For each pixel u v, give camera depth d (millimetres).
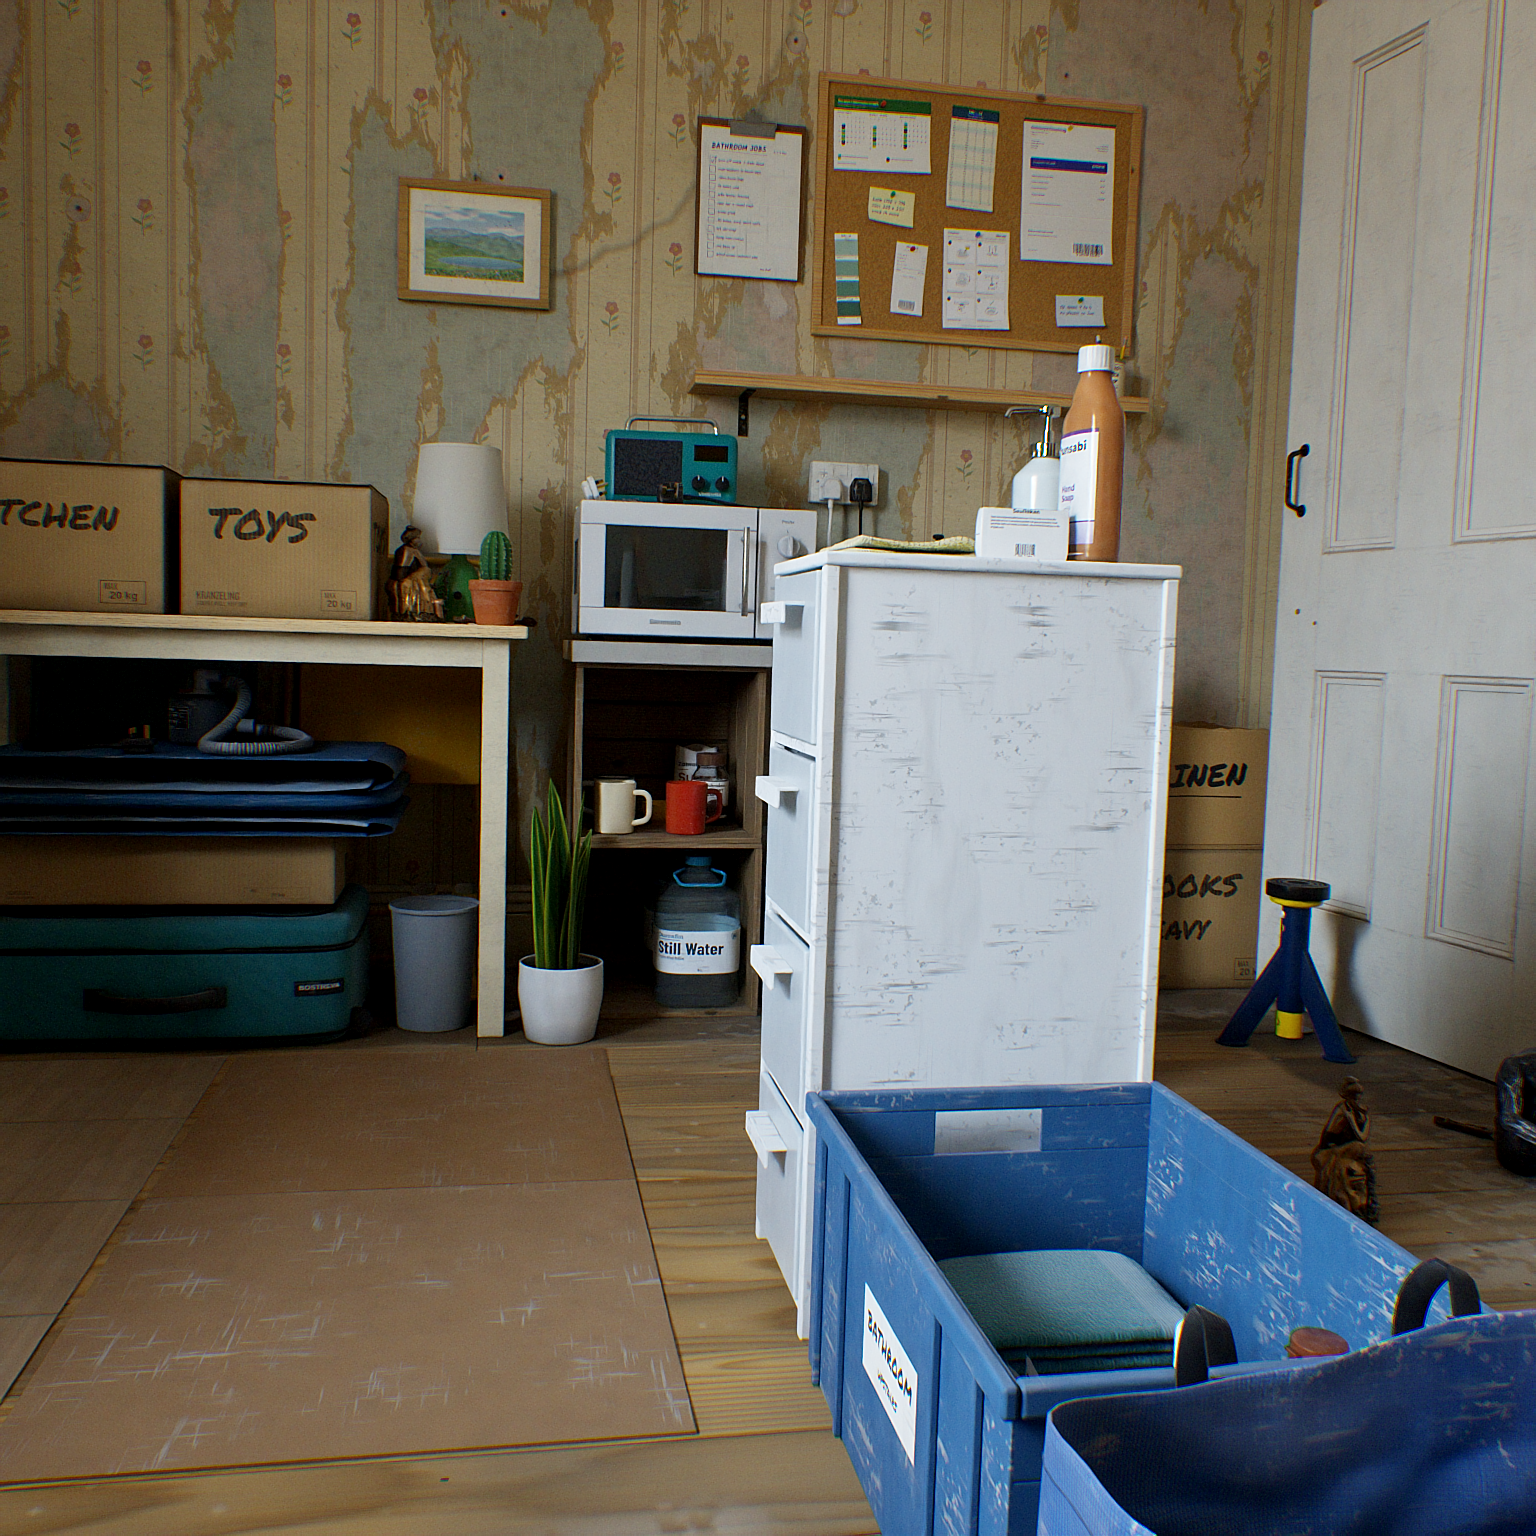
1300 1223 1187
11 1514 1139
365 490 2453
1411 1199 1901
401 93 2882
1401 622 2628
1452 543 2517
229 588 2433
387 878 3009
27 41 2750
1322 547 2832
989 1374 871
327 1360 1388
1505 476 2420
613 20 2946
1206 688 3315
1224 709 3328
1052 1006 1488
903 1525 1083
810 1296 1414
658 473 2819
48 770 2560
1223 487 3281
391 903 2596
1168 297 3218
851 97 3038
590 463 3013
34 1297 1500
